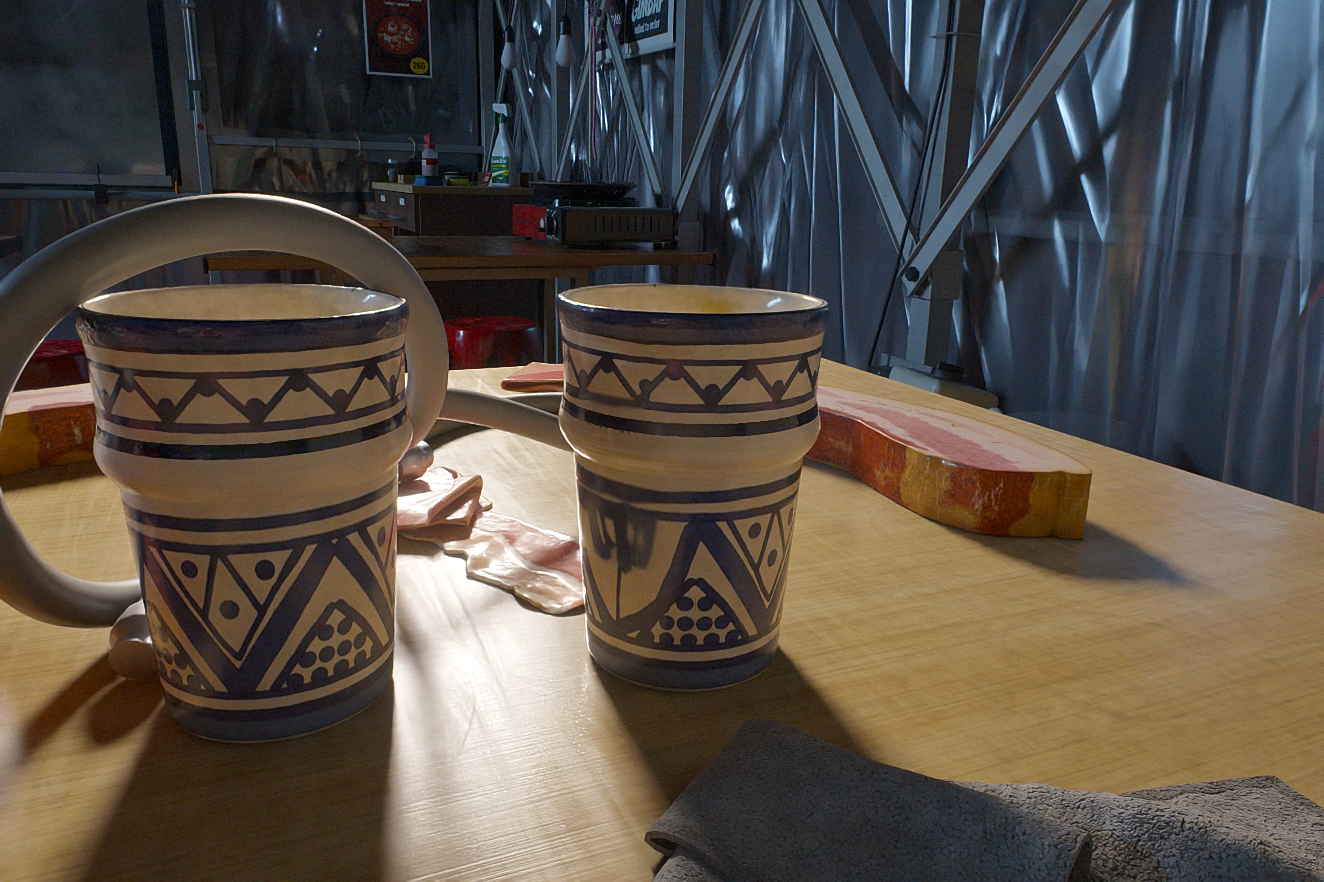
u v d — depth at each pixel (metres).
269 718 0.250
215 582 0.236
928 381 1.187
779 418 0.261
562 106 3.138
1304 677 0.302
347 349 0.232
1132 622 0.338
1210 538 0.422
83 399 0.494
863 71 4.009
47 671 0.287
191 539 0.233
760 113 2.655
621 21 2.718
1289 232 1.505
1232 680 0.299
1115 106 2.910
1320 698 0.290
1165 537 0.422
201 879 0.205
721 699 0.281
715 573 0.270
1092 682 0.296
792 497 0.282
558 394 0.607
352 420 0.239
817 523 0.428
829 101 4.247
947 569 0.380
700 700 0.280
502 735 0.260
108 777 0.238
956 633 0.326
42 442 0.476
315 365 0.227
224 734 0.251
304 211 0.251
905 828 0.207
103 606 0.284
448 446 0.535
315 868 0.209
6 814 0.224
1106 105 2.939
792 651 0.310
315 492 0.236
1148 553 0.403
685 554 0.267
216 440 0.223
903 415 0.505
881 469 0.469
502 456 0.518
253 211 0.241
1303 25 2.397
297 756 0.248
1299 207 2.442
